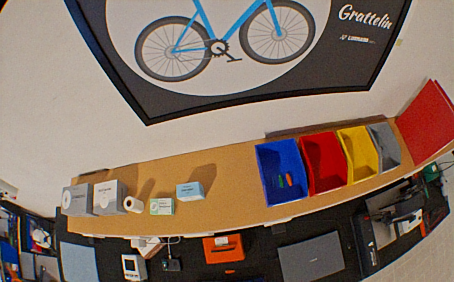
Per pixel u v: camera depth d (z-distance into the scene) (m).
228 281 0.738
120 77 0.271
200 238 0.862
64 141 0.364
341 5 0.214
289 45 0.298
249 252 0.824
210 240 0.772
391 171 0.531
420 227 0.748
